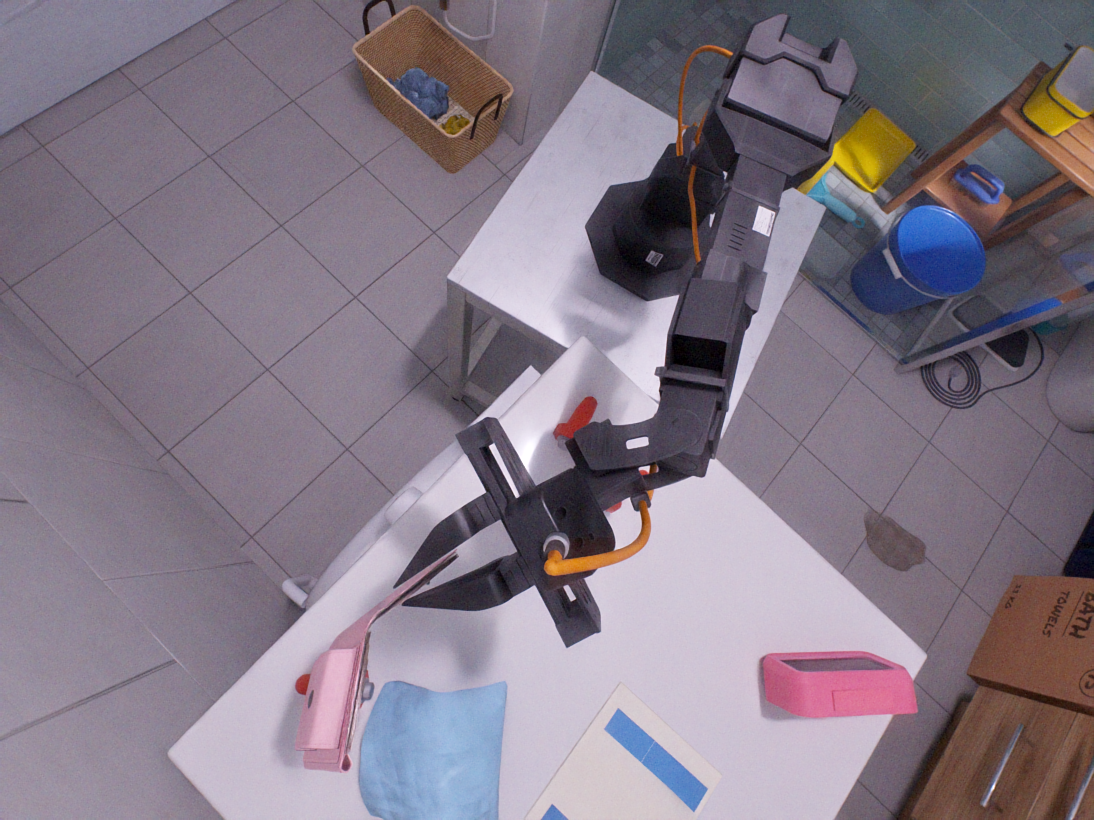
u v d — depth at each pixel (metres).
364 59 1.567
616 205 0.878
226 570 1.137
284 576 1.327
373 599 0.566
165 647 0.741
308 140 1.642
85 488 0.928
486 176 1.698
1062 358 1.806
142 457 1.285
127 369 1.398
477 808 0.493
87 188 1.507
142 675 0.659
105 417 1.304
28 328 1.385
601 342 0.822
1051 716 1.211
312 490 1.386
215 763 0.511
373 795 0.503
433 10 1.576
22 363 1.162
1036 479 1.697
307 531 1.360
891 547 1.570
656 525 0.628
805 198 0.948
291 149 1.626
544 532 0.252
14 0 1.327
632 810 0.547
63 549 0.734
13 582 0.608
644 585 0.609
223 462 1.374
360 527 1.380
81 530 0.810
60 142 1.530
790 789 0.576
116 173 1.530
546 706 0.563
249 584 1.177
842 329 1.738
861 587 1.526
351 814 0.515
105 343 1.407
